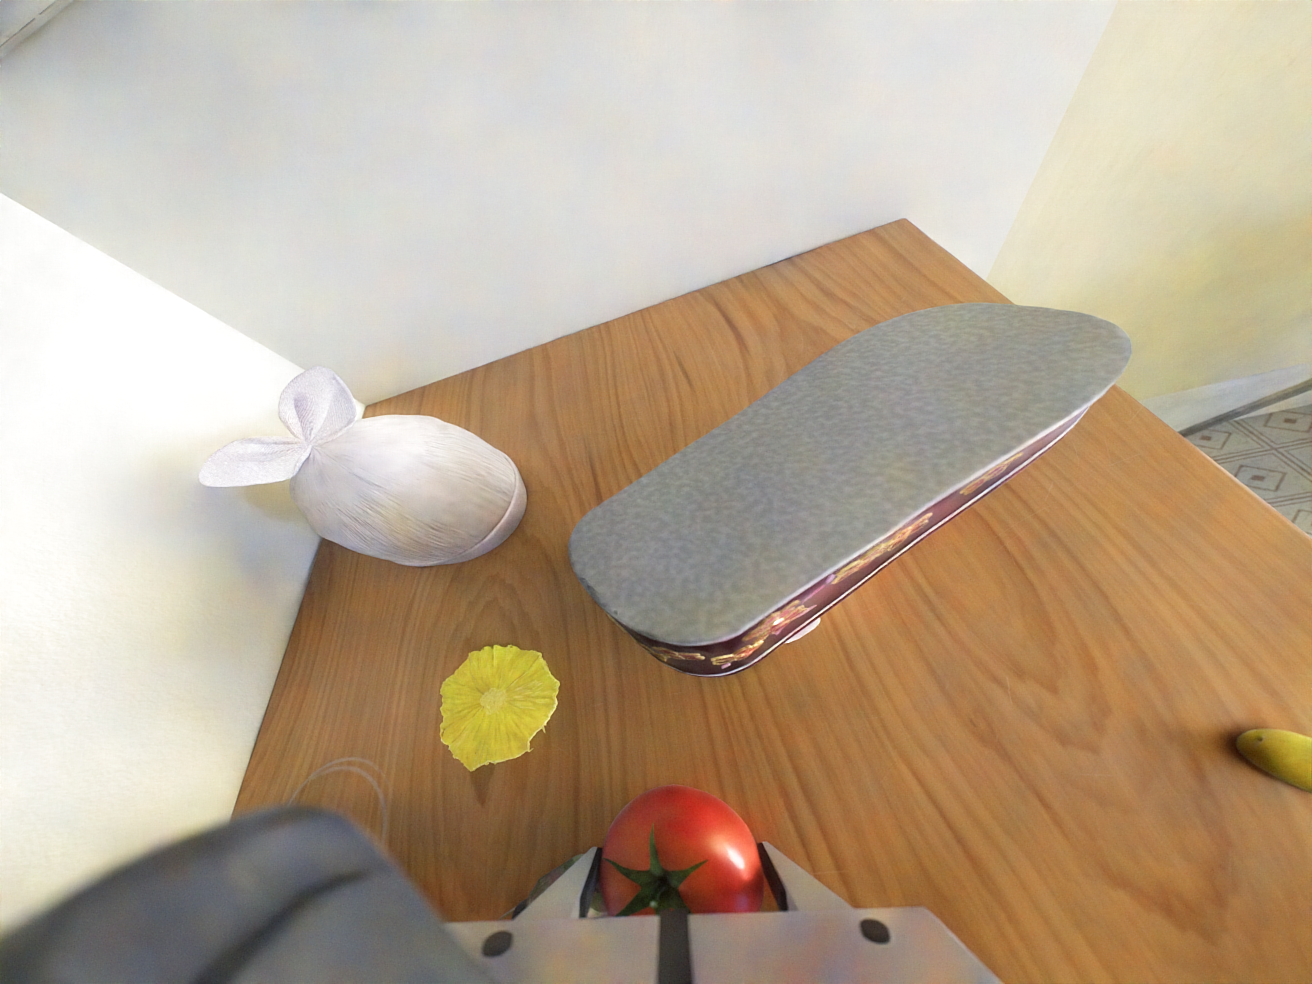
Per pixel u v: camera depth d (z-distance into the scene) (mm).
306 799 227
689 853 128
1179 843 127
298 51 205
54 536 216
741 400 274
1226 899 119
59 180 240
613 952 82
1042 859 134
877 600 188
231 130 229
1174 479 175
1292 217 468
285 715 261
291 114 226
